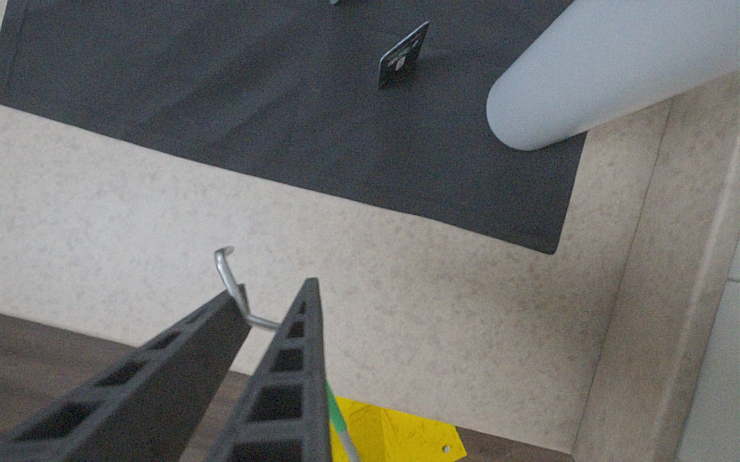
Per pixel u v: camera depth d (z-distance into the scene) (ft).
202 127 0.680
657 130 0.721
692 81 0.342
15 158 0.669
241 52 0.679
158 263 0.686
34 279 0.677
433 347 0.715
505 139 0.666
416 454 3.572
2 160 0.668
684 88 0.360
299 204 0.695
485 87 0.700
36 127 0.669
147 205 0.682
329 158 0.692
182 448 0.231
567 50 0.416
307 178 0.691
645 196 0.724
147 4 0.668
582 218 0.720
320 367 0.203
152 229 0.684
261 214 0.692
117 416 0.179
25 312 0.678
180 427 0.231
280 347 0.226
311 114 0.687
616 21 0.340
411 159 0.699
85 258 0.680
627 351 0.661
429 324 0.713
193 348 0.255
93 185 0.677
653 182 0.708
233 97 0.680
